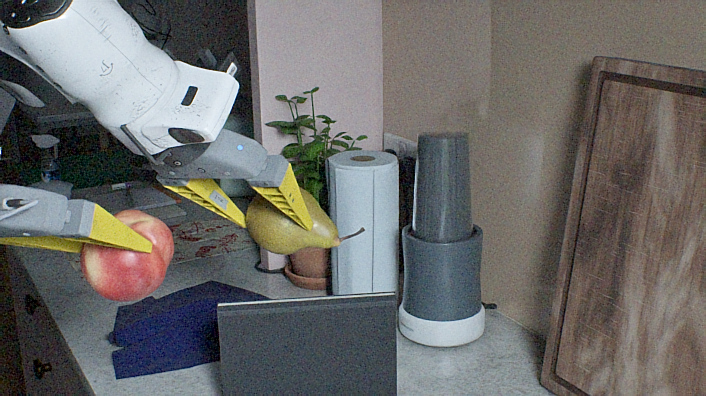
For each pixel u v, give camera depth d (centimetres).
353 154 152.9
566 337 122.6
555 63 130.8
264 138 166.6
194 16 283.4
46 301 161.6
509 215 146.2
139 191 222.6
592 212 118.0
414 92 166.0
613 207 114.7
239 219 102.3
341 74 171.0
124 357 137.7
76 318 154.2
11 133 533.7
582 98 127.0
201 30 279.6
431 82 160.4
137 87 78.9
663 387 108.1
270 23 161.7
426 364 135.4
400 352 139.4
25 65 78.2
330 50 168.7
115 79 76.9
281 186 88.7
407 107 169.0
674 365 106.6
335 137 163.8
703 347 102.9
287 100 154.7
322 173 161.5
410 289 140.9
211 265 177.3
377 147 178.7
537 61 134.2
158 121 80.4
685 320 105.1
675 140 106.0
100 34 74.6
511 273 148.1
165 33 444.1
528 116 138.1
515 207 144.4
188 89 81.2
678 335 106.0
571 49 127.4
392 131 175.3
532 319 145.0
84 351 142.0
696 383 103.8
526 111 138.3
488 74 145.3
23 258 183.3
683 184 105.0
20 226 73.0
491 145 147.6
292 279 165.5
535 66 134.8
